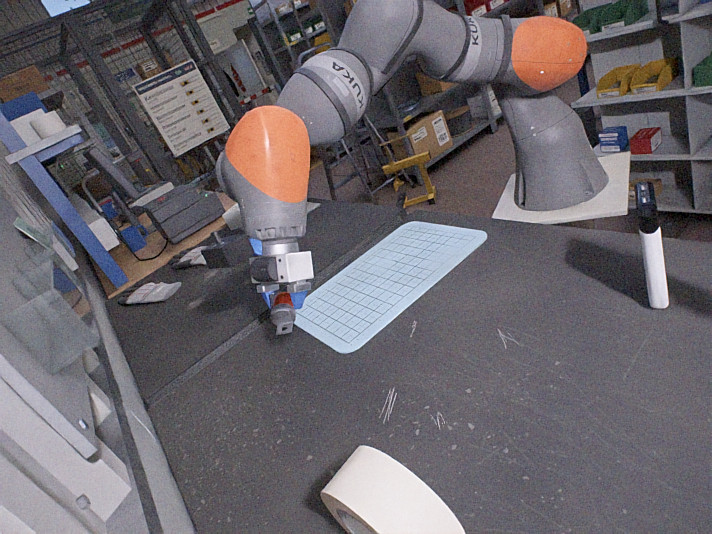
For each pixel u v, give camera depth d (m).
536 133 1.126
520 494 0.425
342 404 0.624
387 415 0.574
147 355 1.007
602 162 1.286
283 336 0.839
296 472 0.557
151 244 1.983
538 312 0.619
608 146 2.067
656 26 1.609
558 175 1.142
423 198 3.515
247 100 9.563
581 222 1.236
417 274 0.824
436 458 0.494
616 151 2.051
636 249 0.645
